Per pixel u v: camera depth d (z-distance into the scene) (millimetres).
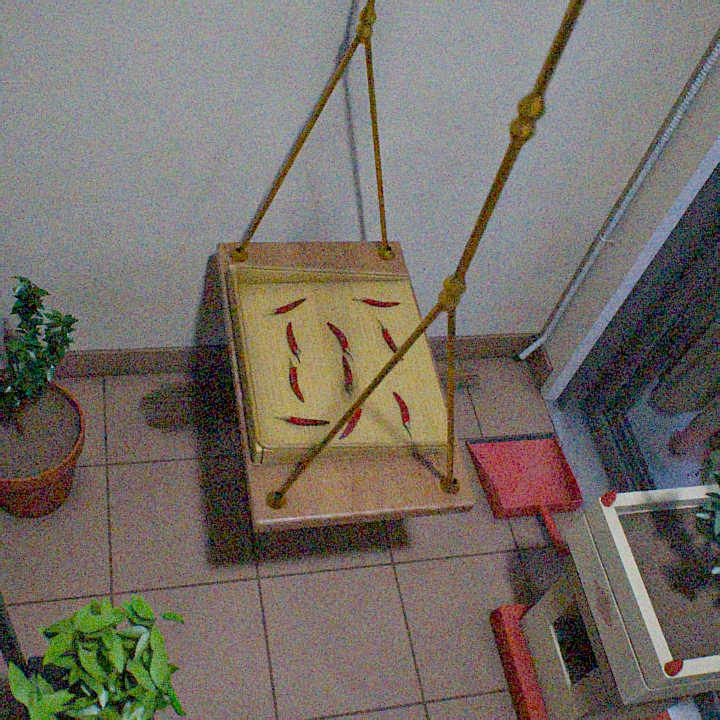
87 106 1471
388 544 1974
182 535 1895
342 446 1463
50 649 957
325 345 1624
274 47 1444
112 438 1998
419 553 1974
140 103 1485
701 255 1798
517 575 1988
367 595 1894
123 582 1812
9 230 1666
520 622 1844
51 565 1805
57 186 1600
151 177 1623
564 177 1830
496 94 1612
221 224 1758
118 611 1008
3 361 1857
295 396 1546
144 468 1969
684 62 1633
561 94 1641
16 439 1720
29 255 1730
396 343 1658
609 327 2041
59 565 1808
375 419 1550
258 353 1585
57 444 1730
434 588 1932
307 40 1444
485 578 1969
